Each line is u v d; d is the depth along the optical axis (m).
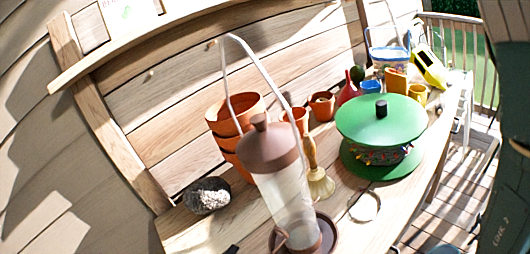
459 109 1.150
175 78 0.547
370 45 0.979
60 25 0.288
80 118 0.436
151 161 0.566
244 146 0.255
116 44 0.305
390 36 1.221
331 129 0.674
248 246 0.421
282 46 0.716
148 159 0.560
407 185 0.406
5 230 0.261
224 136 0.486
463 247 0.742
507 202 0.093
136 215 0.605
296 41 0.744
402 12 1.288
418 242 0.950
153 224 0.644
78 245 0.473
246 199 0.541
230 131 0.469
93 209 0.506
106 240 0.547
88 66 0.285
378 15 1.082
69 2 0.317
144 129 0.533
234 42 0.614
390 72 0.554
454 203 1.009
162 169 0.592
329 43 0.844
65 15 0.287
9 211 0.288
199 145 0.644
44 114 0.364
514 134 0.078
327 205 0.450
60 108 0.394
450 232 0.875
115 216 0.552
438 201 1.093
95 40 0.387
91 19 0.361
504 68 0.076
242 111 0.574
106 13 0.312
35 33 0.278
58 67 0.359
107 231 0.539
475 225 0.516
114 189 0.543
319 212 0.426
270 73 0.719
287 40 0.720
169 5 0.391
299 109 0.691
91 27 0.369
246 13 0.605
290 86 0.784
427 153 0.449
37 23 0.272
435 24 1.414
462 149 1.305
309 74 0.823
